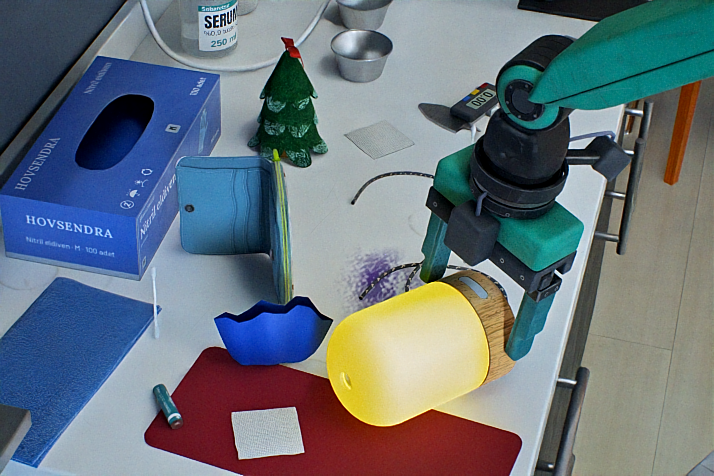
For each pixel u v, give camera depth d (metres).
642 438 2.491
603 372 2.613
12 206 1.318
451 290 1.197
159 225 1.364
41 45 1.438
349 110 1.562
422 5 1.738
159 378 1.240
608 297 2.771
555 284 1.143
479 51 1.663
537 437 1.204
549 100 1.033
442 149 1.513
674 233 2.929
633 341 2.678
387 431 1.199
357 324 1.163
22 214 1.321
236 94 1.577
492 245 1.132
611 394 2.570
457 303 1.187
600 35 1.001
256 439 1.182
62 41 1.483
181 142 1.388
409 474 1.163
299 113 1.460
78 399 1.209
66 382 1.225
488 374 1.201
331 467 1.166
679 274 2.831
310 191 1.449
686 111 2.948
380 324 1.158
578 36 1.697
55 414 1.195
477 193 1.117
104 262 1.331
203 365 1.250
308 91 1.455
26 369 1.235
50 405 1.204
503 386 1.248
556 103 1.031
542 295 1.138
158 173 1.345
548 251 1.104
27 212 1.318
